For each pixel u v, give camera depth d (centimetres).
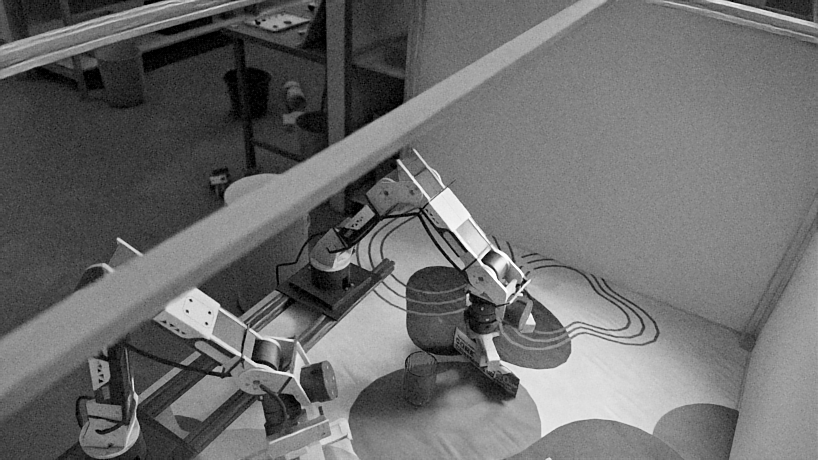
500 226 167.3
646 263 148.8
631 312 147.4
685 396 126.5
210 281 274.7
